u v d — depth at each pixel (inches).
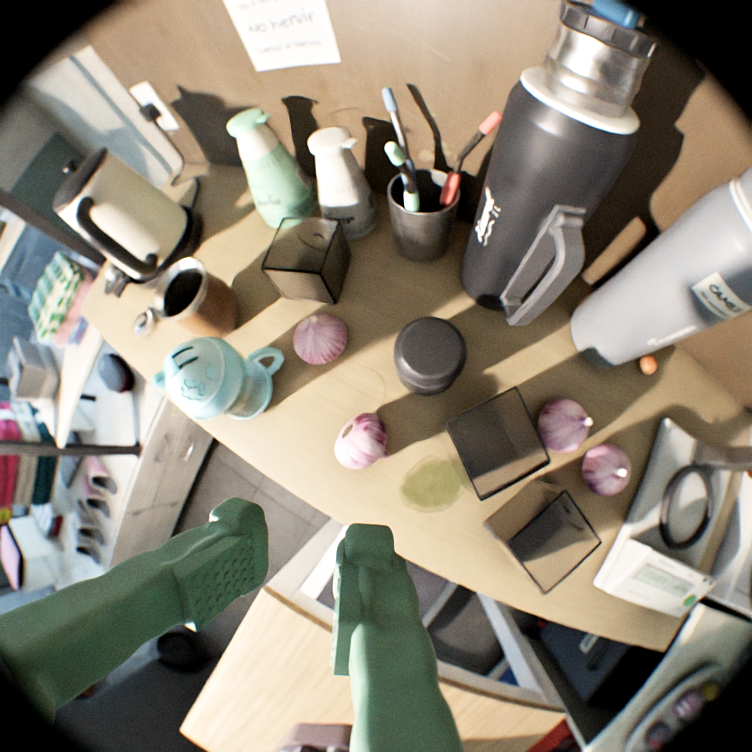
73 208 8.62
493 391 12.37
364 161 12.91
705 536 8.45
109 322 16.56
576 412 10.13
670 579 7.46
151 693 25.10
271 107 10.79
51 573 31.79
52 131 15.79
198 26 5.69
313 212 15.39
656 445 10.29
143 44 6.30
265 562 3.38
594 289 12.47
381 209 14.81
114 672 44.18
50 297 18.37
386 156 11.95
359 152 12.37
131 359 15.51
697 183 4.51
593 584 9.98
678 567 7.34
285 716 10.83
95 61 7.05
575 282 12.68
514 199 6.50
